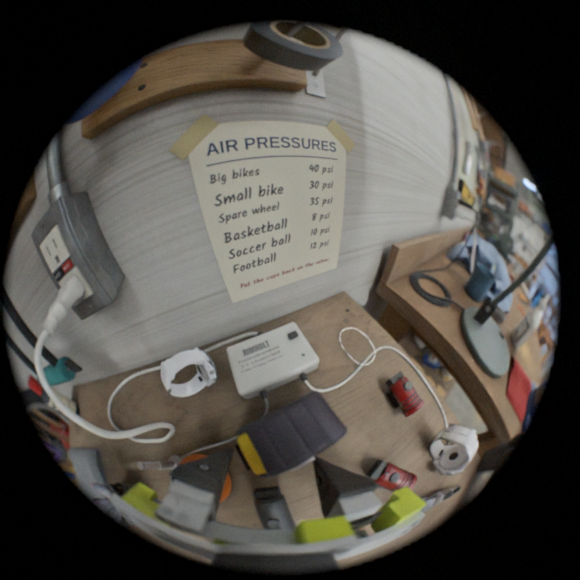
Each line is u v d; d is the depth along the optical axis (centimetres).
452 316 21.2
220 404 16.2
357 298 34.6
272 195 14.0
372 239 24.3
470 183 26.8
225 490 6.8
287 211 15.8
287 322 25.1
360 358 19.3
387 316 37.4
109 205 7.3
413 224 27.1
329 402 15.7
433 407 11.7
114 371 17.3
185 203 11.2
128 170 6.5
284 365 16.9
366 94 7.0
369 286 33.9
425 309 23.7
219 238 14.7
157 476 7.3
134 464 7.3
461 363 15.0
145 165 7.2
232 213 13.6
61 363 5.7
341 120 10.0
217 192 11.8
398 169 16.5
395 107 8.2
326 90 6.8
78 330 10.4
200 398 16.6
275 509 5.4
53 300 6.2
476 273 20.8
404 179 18.2
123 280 11.9
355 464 9.7
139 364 19.4
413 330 33.3
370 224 21.9
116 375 17.3
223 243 15.2
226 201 12.7
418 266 34.0
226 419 14.8
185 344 21.4
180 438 12.3
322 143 11.6
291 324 21.1
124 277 11.5
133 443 9.8
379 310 47.5
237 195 12.7
